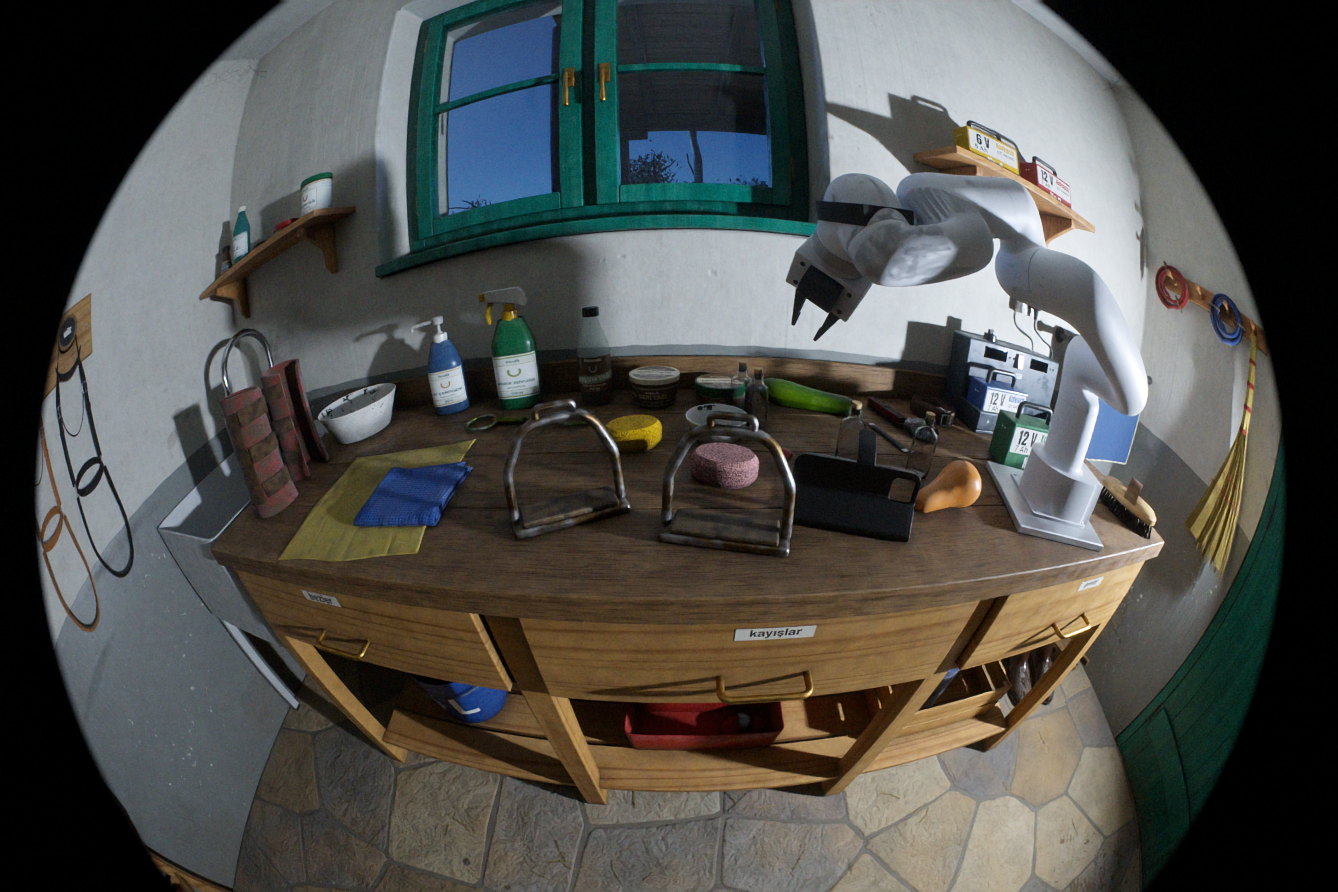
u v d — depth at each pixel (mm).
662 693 516
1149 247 392
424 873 637
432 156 686
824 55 448
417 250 843
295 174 531
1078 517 415
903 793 829
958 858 588
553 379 880
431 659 515
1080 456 394
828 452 643
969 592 398
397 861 643
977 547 432
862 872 654
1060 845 427
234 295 648
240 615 612
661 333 854
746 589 408
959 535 455
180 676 482
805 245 402
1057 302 252
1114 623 828
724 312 822
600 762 884
